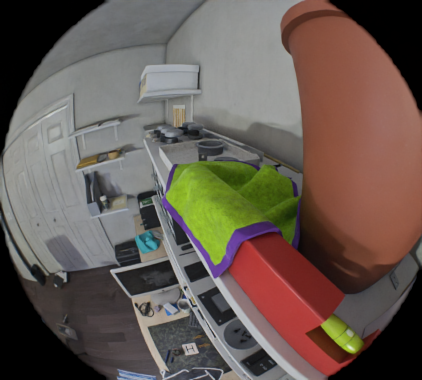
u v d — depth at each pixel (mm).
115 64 875
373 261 59
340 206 77
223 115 533
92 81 841
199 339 661
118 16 297
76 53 463
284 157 352
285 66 262
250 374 146
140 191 1562
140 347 896
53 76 511
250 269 96
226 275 126
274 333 77
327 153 79
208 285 363
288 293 66
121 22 385
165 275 840
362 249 65
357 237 68
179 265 412
